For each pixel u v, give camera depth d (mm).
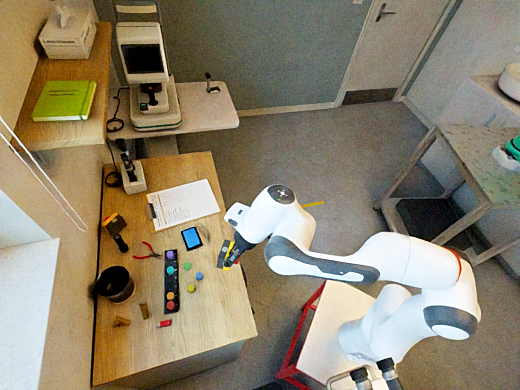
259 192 2335
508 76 1898
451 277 572
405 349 826
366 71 2949
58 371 721
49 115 722
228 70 2482
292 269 617
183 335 976
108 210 1243
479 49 2538
